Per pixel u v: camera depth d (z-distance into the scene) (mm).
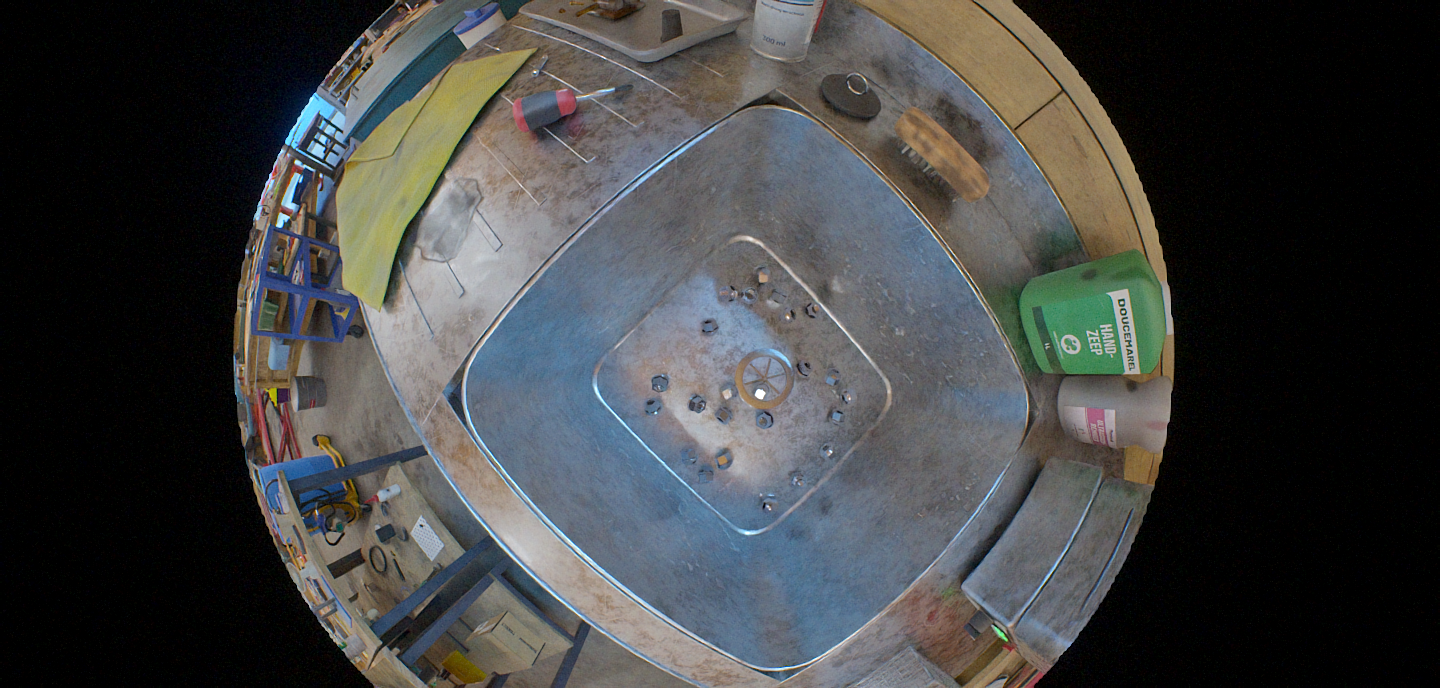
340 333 876
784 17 136
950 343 246
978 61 96
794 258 388
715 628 190
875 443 378
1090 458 174
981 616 129
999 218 183
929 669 127
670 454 408
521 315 194
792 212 311
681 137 183
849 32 152
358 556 691
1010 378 192
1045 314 146
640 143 182
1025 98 85
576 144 181
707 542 319
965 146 166
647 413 391
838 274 334
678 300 416
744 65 186
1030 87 72
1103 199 70
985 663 479
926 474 259
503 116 184
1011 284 180
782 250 396
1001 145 133
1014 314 179
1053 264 155
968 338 218
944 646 166
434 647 739
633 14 188
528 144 183
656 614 172
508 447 196
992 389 221
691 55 185
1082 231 113
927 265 209
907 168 183
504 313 178
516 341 213
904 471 292
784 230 353
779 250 402
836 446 409
